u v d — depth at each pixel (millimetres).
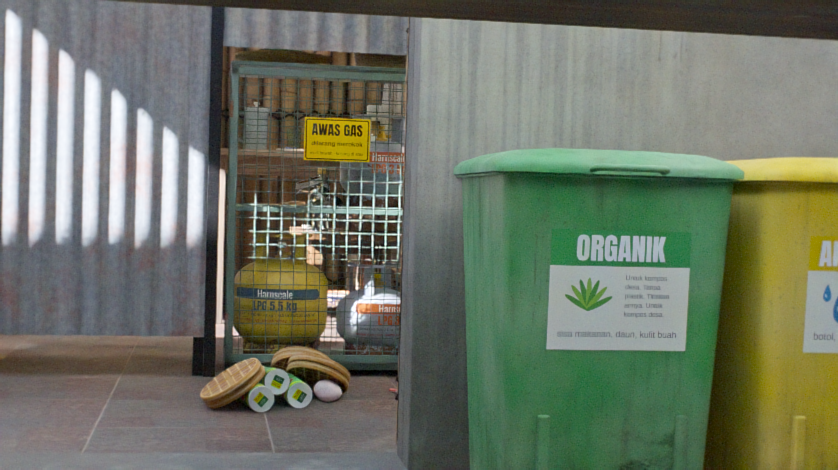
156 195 3726
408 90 2654
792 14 413
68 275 3686
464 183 2409
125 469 2465
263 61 3875
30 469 2439
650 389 2111
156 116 3714
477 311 2313
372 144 3973
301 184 4109
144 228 3718
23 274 3673
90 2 3675
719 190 2098
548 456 2080
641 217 2082
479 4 412
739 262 2231
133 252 3725
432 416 2550
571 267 2071
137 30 3701
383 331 3945
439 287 2542
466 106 2537
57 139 3676
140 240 3722
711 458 2378
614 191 2071
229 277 3784
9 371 3754
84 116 3687
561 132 2572
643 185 2078
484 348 2258
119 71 3691
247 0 418
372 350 3974
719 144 2628
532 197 2052
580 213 2066
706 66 2617
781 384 2143
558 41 2563
